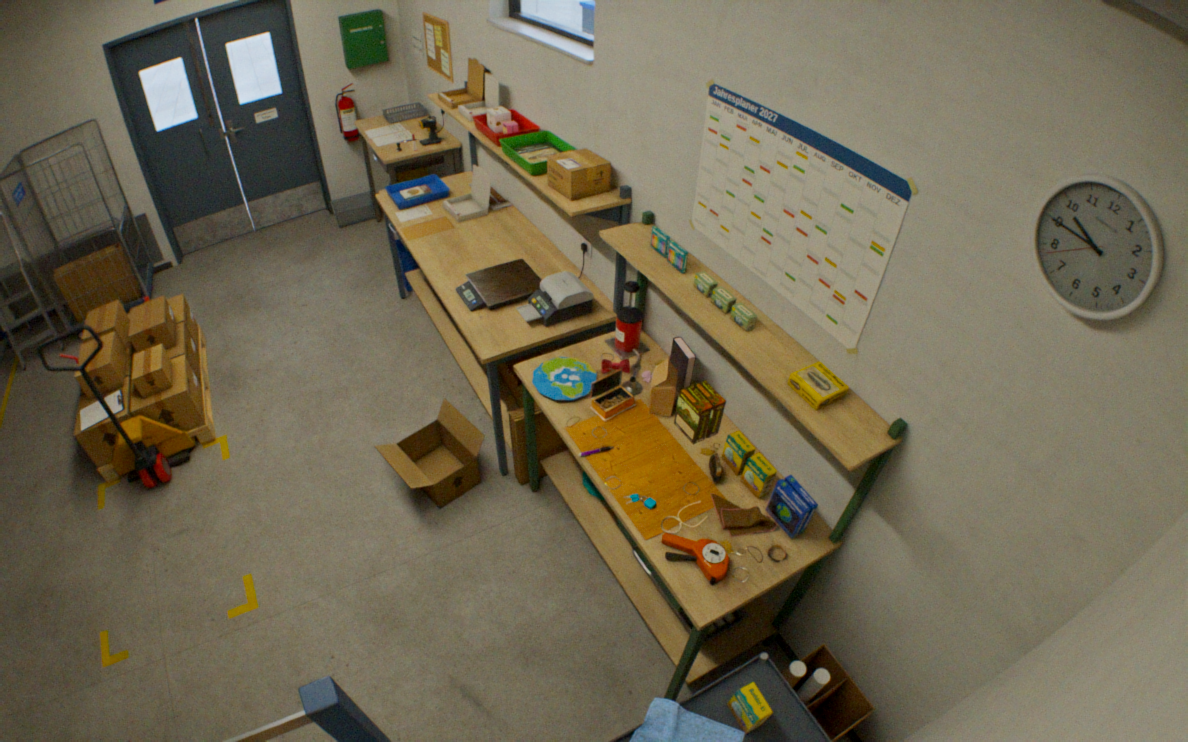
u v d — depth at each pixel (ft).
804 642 8.352
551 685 8.608
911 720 6.607
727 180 6.442
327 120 16.065
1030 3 2.823
